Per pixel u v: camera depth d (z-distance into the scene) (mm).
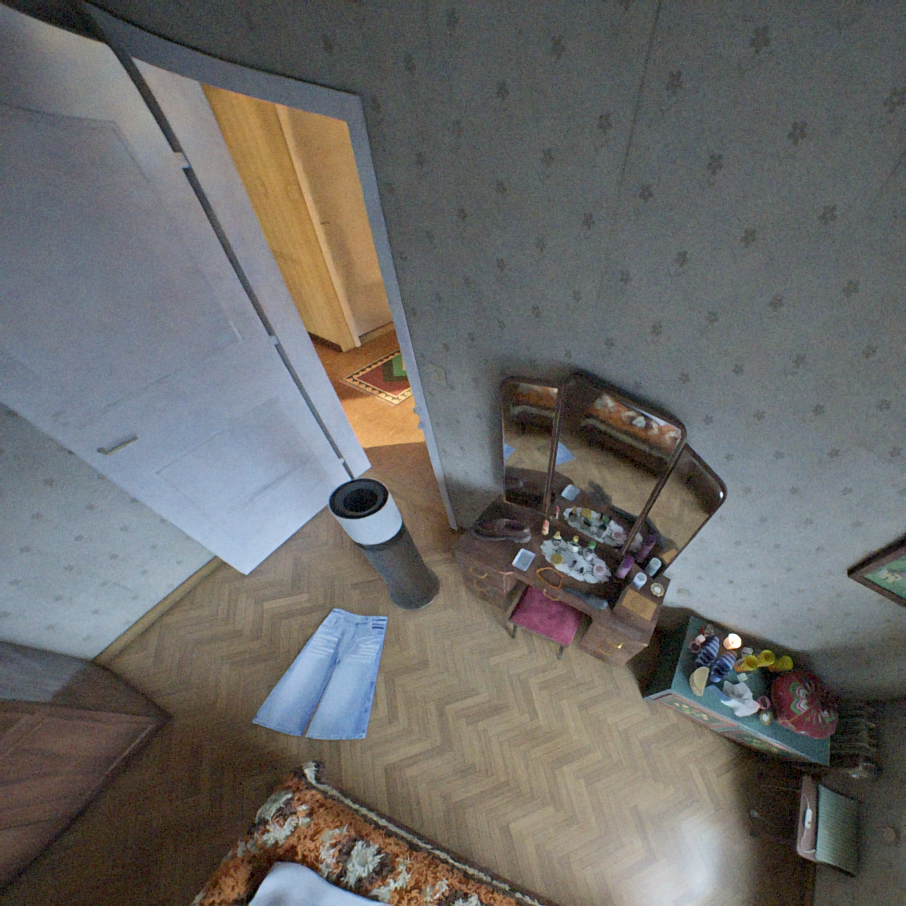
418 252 975
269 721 1584
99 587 1372
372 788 1565
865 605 1384
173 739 1439
